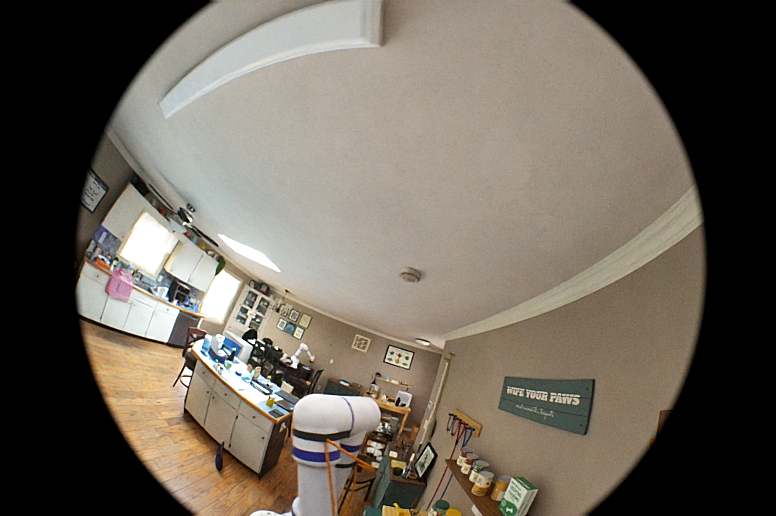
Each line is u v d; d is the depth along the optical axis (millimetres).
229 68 205
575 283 579
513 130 292
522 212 470
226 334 3206
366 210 721
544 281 701
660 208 155
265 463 942
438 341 3223
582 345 460
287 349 4515
